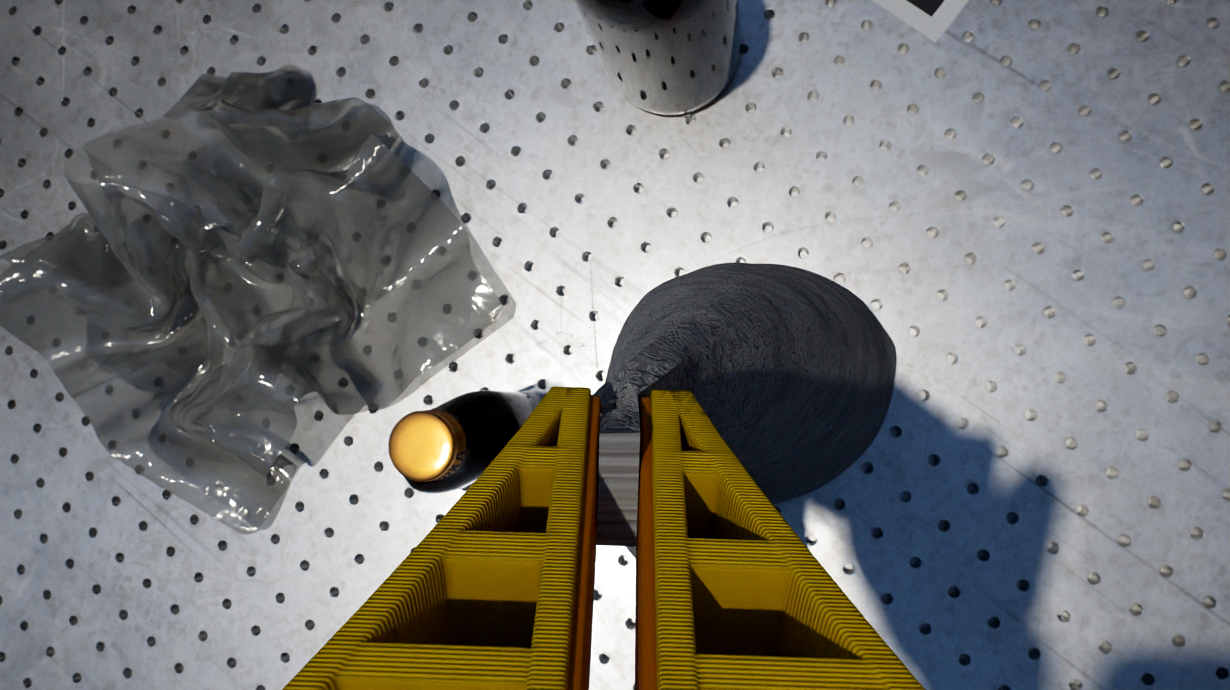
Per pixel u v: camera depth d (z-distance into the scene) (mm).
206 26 594
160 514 573
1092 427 486
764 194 525
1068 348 491
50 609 580
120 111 600
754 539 76
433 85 564
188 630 564
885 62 519
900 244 510
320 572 552
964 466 495
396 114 568
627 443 82
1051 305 494
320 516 555
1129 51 497
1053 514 486
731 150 530
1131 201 503
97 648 574
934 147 511
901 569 497
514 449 83
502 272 547
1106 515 481
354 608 547
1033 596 484
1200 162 487
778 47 530
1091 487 484
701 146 533
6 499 592
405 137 565
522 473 82
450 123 560
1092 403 487
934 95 513
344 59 576
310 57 580
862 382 290
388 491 549
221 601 561
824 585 69
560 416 89
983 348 498
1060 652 480
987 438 494
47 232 602
